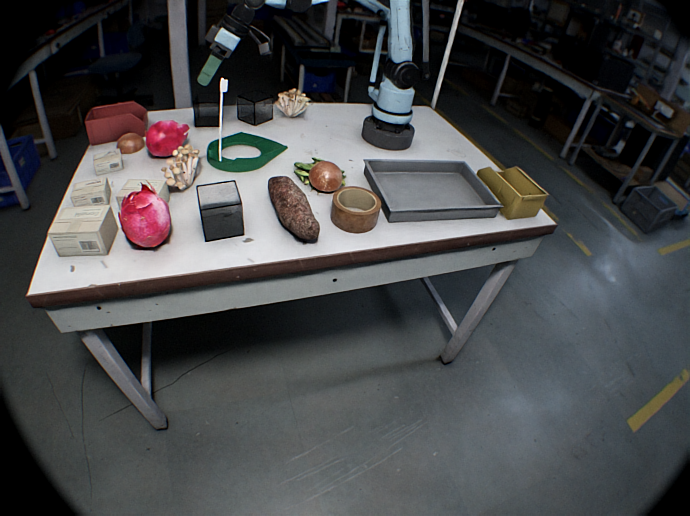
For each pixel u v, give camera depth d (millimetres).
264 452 1036
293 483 980
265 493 941
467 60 6041
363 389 1260
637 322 1728
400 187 861
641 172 2698
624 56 2983
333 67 2709
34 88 1602
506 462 1111
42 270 507
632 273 2064
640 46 5729
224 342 1302
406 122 978
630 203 2597
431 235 750
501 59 7050
